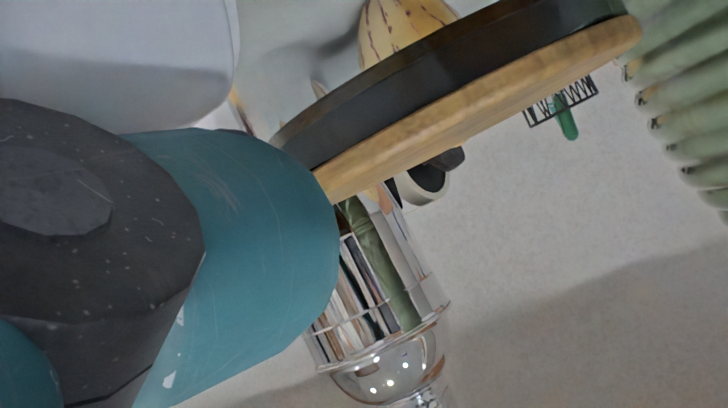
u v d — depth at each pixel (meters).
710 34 0.211
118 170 0.074
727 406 0.884
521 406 1.049
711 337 0.873
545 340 0.999
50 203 0.065
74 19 0.087
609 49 0.172
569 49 0.164
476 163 0.987
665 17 0.223
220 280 0.077
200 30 0.101
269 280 0.083
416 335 0.399
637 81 0.253
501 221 0.989
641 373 0.935
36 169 0.067
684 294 0.878
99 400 0.065
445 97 0.160
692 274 0.866
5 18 0.082
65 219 0.064
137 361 0.066
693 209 0.847
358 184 0.206
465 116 0.161
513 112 0.239
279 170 0.091
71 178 0.069
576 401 0.997
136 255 0.065
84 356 0.059
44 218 0.063
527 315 1.005
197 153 0.086
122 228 0.067
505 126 0.950
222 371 0.083
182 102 0.110
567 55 0.163
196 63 0.105
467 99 0.160
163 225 0.070
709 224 0.841
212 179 0.082
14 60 0.084
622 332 0.934
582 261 0.940
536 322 1.000
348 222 0.396
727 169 0.230
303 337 0.419
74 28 0.088
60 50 0.088
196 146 0.088
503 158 0.963
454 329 1.079
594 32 0.168
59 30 0.087
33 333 0.055
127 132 0.104
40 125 0.074
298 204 0.090
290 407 1.326
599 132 0.884
